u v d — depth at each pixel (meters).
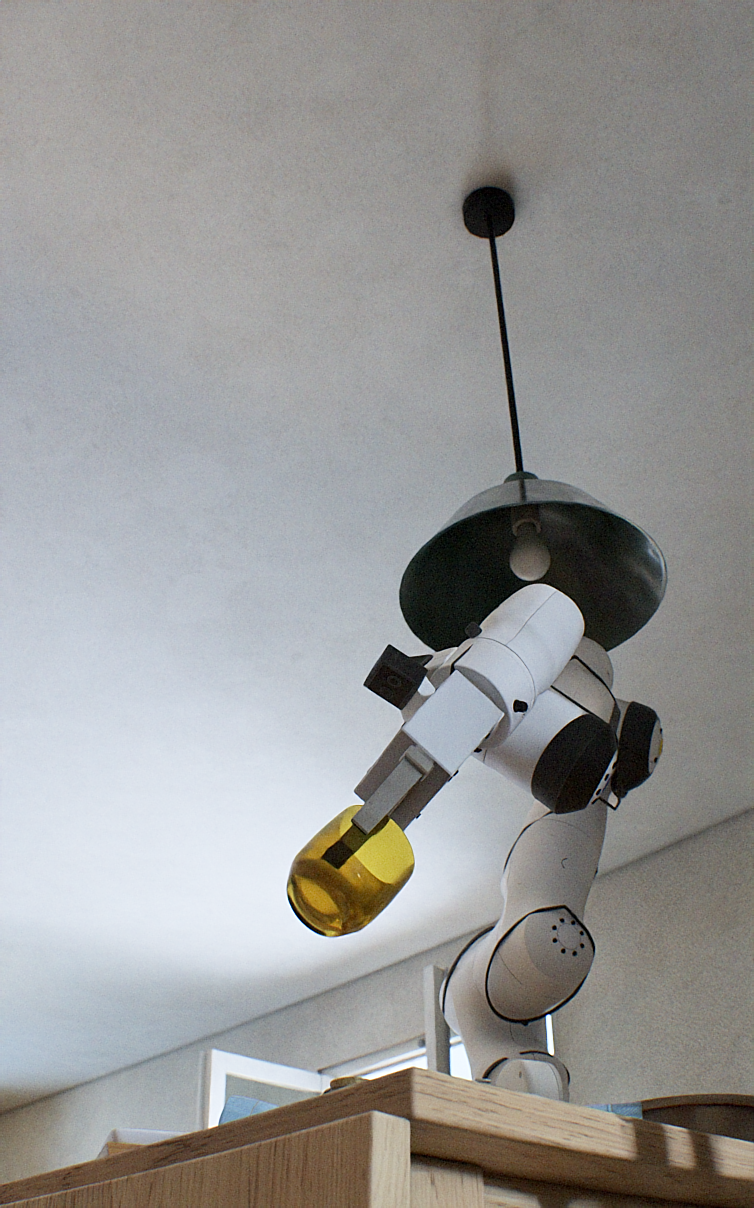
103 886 4.561
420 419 2.648
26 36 1.908
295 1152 0.526
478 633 1.113
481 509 1.573
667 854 4.314
